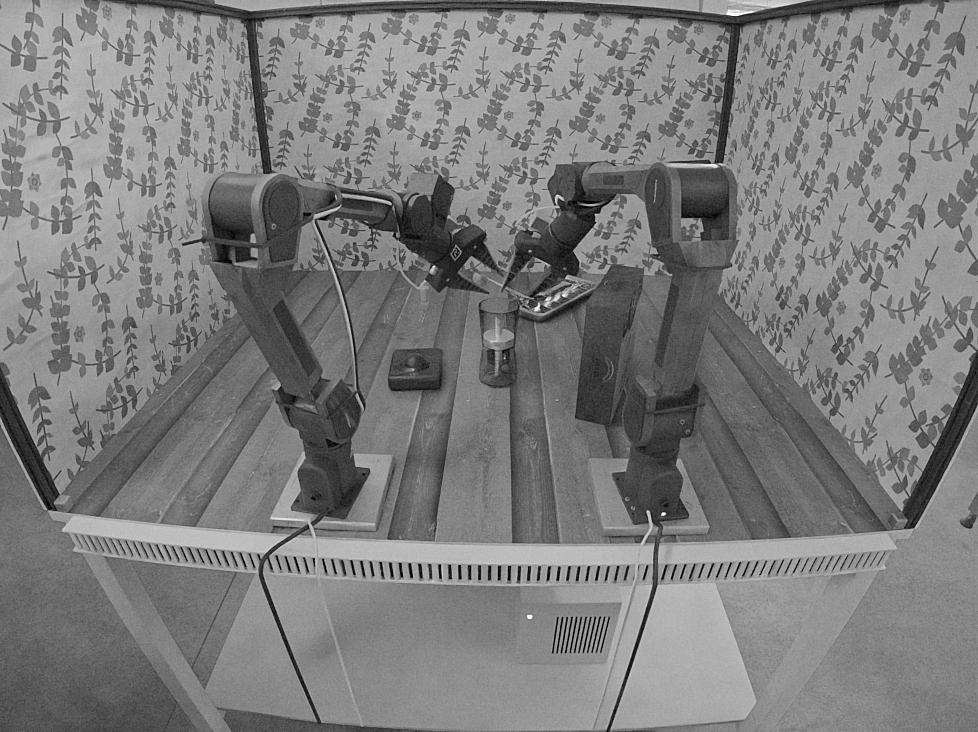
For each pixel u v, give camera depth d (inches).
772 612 59.96
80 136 28.82
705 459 32.40
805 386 39.28
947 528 69.51
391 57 51.29
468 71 51.89
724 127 53.11
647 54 50.53
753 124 47.18
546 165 56.29
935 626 55.25
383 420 35.96
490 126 54.49
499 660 46.64
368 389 39.39
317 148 55.74
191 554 26.41
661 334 24.14
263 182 18.64
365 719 41.32
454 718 41.69
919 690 48.36
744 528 27.21
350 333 24.21
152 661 34.96
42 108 25.40
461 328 48.64
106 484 29.34
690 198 21.05
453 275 35.69
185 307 42.46
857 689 49.74
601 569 25.81
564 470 31.62
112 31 30.20
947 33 22.47
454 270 35.42
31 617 55.60
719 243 21.22
